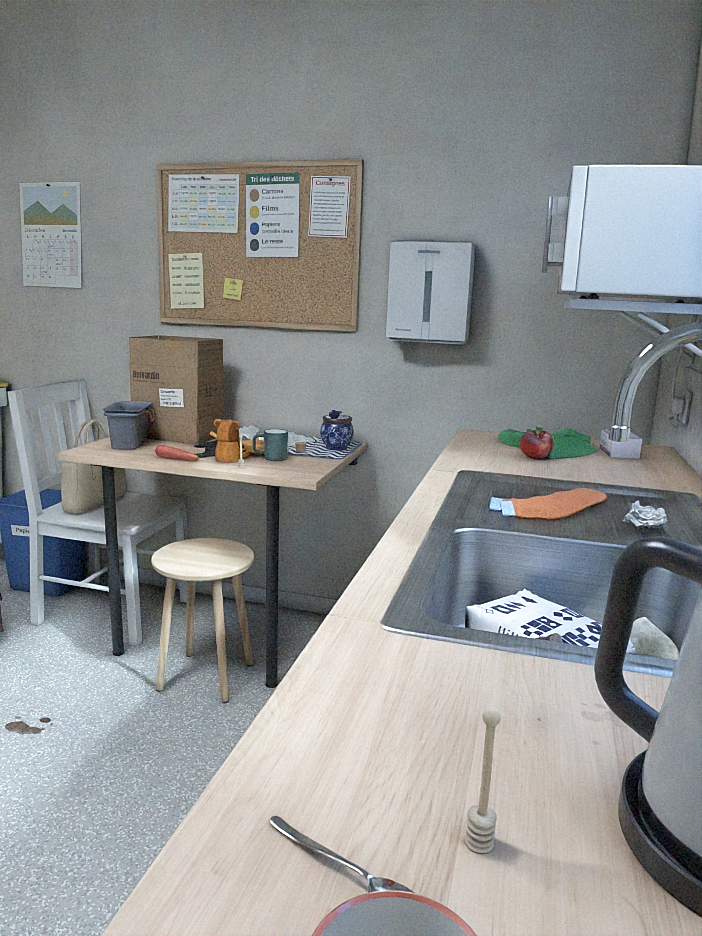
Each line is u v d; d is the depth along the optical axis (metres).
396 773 0.537
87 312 2.790
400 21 2.211
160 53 2.460
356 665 0.696
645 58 2.040
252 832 0.471
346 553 2.706
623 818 0.478
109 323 2.773
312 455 2.310
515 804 0.506
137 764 1.847
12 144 2.715
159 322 2.708
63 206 2.710
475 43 2.164
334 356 2.536
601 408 2.312
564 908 0.416
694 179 1.310
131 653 2.422
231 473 2.069
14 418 2.401
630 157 2.115
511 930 0.400
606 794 0.519
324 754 0.557
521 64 2.141
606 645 0.531
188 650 2.407
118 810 1.675
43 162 2.693
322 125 2.358
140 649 2.452
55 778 1.775
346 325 2.486
